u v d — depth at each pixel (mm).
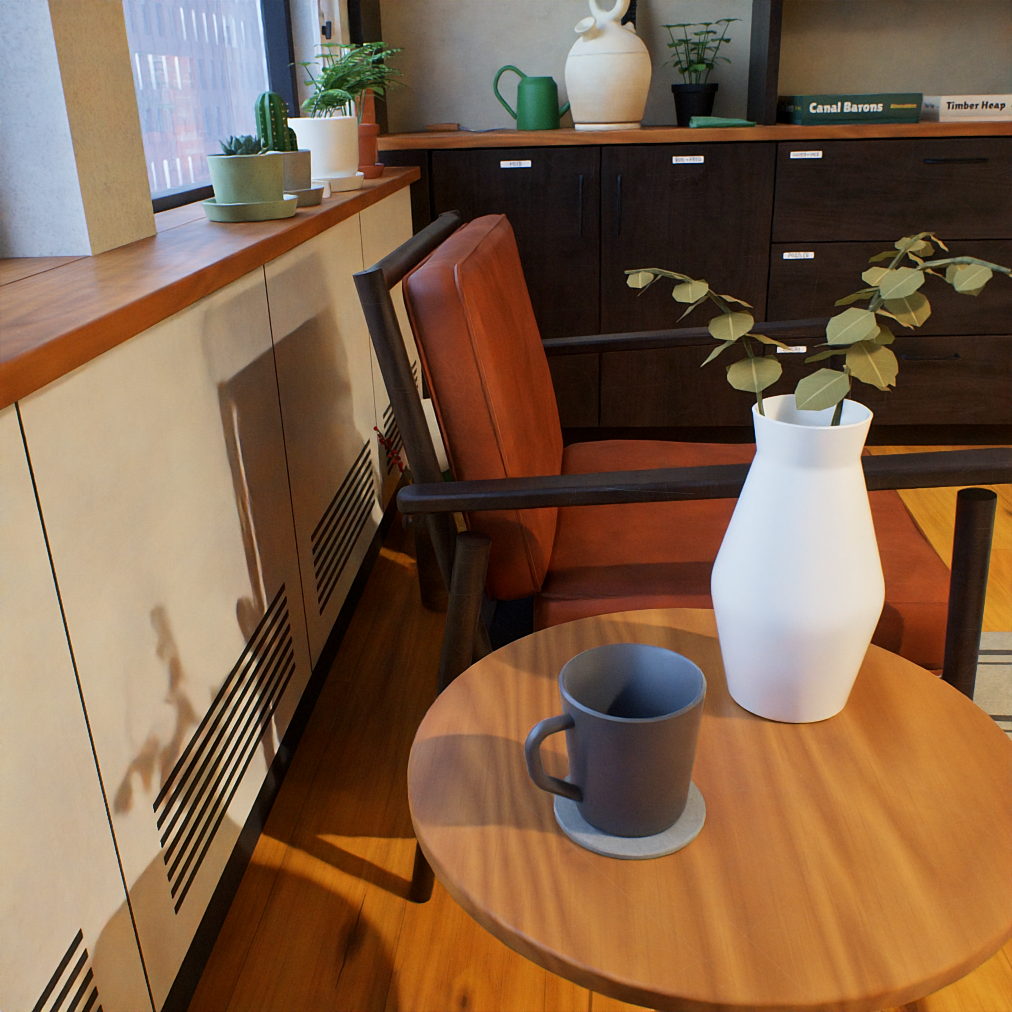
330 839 1375
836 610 664
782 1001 499
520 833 619
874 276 679
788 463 657
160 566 1008
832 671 690
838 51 2728
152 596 988
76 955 830
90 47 1170
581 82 2501
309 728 1622
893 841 602
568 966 528
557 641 836
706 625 853
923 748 685
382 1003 1121
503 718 734
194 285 1021
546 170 2515
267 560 1360
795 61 2744
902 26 2694
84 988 841
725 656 733
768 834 611
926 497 2448
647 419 2746
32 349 717
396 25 2772
